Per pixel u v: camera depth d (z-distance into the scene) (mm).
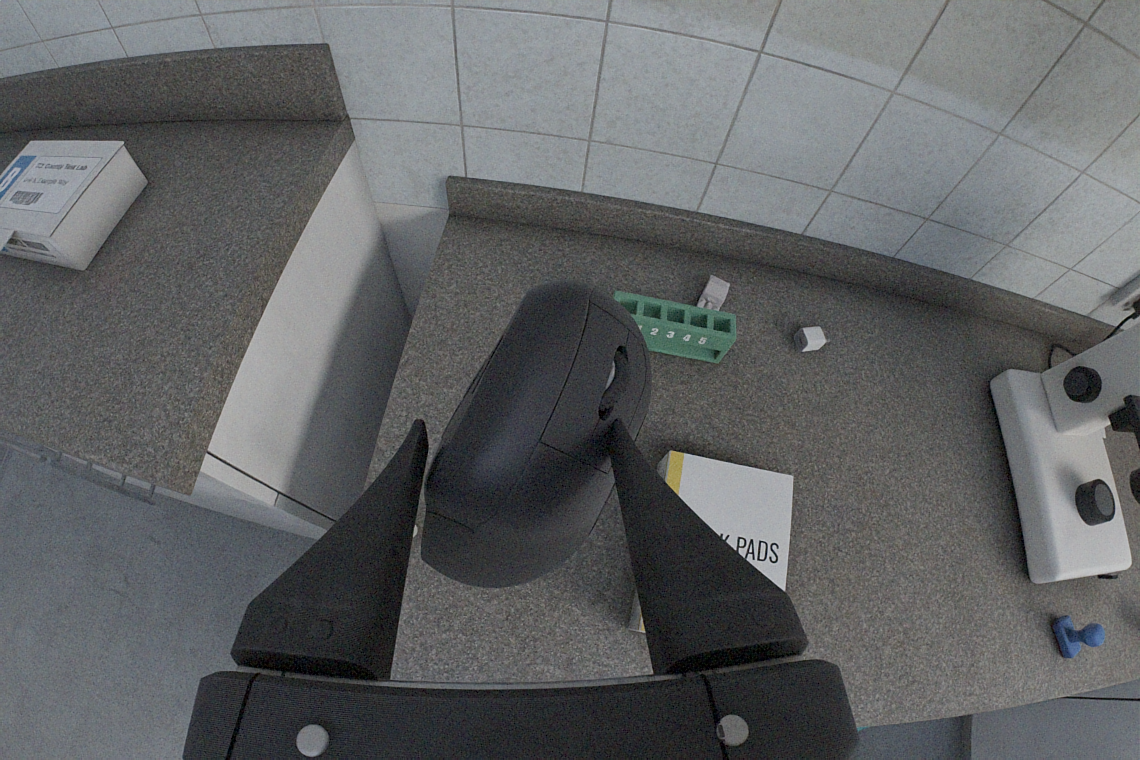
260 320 460
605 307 157
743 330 618
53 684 880
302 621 90
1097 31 282
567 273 640
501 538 149
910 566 485
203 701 70
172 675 957
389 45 466
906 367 610
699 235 642
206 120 547
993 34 329
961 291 627
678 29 416
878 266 624
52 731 820
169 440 356
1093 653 422
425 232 745
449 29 446
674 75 462
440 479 140
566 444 143
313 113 534
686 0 388
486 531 146
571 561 480
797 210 592
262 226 464
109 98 506
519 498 138
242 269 438
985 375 614
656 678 91
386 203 696
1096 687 401
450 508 143
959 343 637
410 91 519
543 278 634
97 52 457
